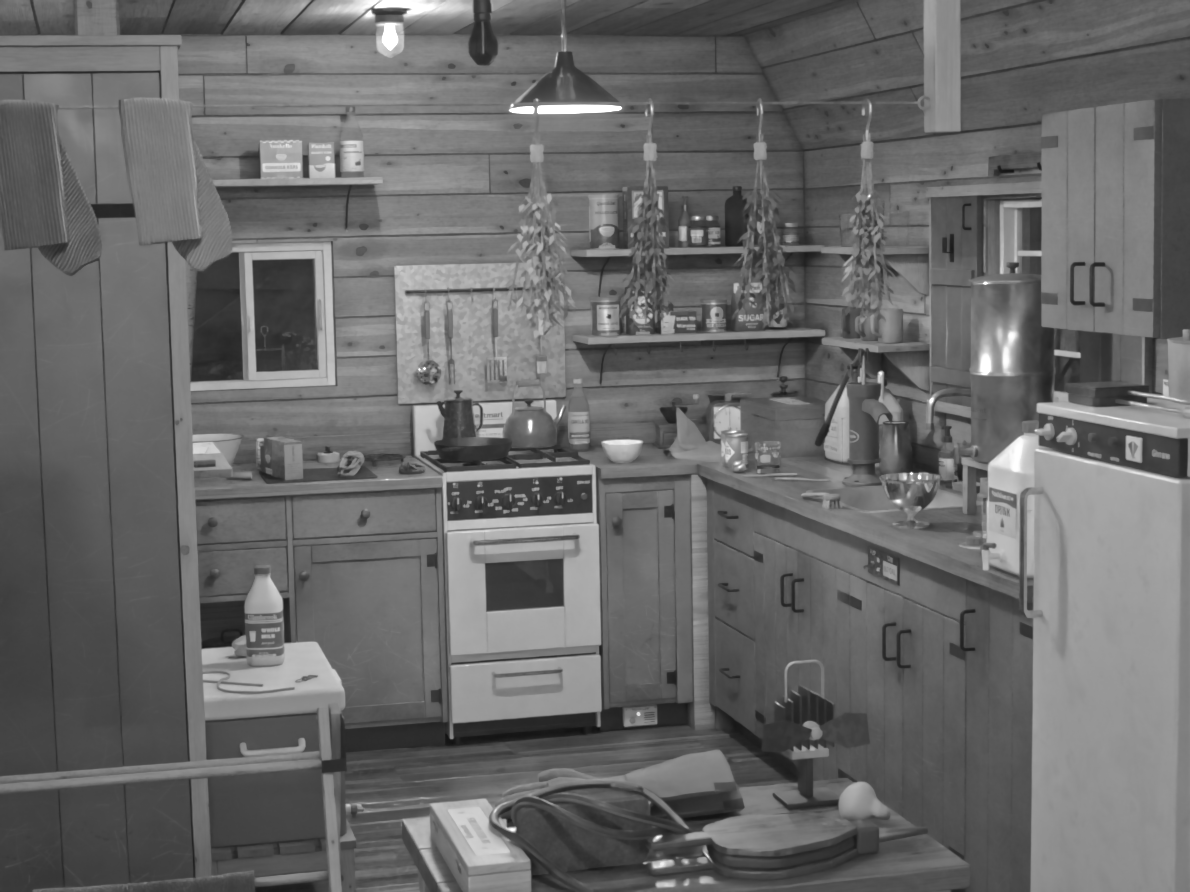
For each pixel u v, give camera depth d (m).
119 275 3.924
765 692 6.015
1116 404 3.979
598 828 2.644
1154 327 4.232
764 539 5.958
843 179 6.782
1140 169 4.248
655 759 6.235
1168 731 3.631
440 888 2.653
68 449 3.934
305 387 6.785
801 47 6.614
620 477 6.426
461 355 6.894
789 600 5.766
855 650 5.275
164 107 2.370
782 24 6.653
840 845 2.720
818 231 7.036
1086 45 4.908
